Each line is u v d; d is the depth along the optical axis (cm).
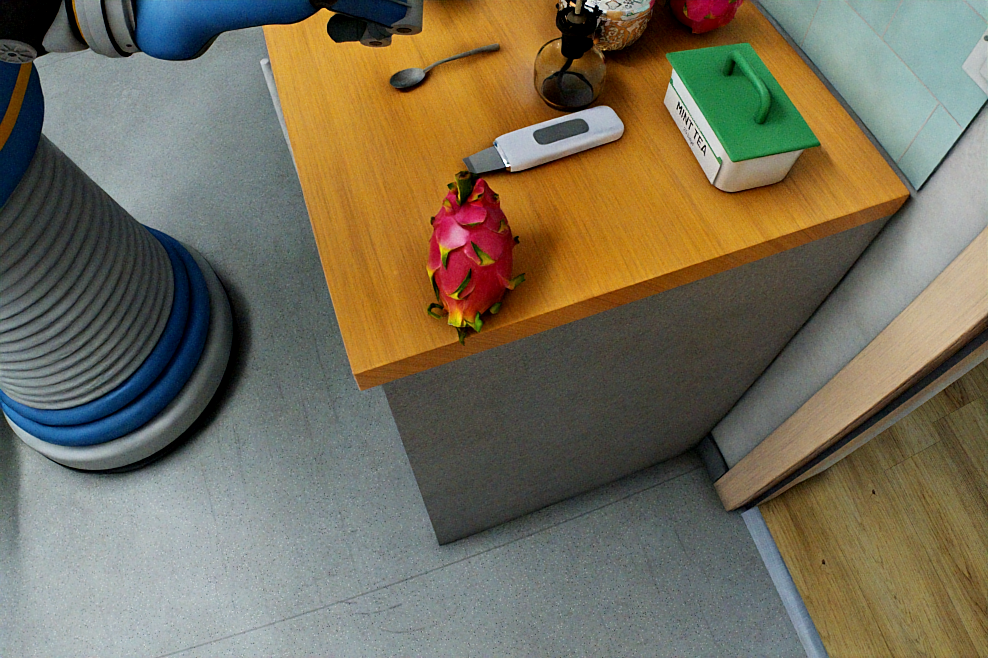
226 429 147.5
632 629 129.2
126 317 121.8
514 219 64.3
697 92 64.2
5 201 88.6
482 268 54.2
